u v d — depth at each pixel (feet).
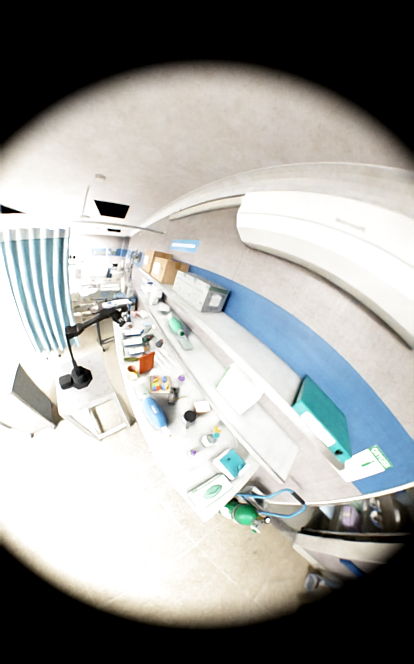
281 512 1.911
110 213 4.028
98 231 9.811
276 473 1.087
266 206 0.905
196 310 2.196
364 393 0.788
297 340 1.625
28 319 2.148
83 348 5.883
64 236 1.908
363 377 0.825
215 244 2.477
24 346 3.107
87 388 2.135
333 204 0.375
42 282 2.174
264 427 1.790
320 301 1.255
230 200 1.692
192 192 2.189
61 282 2.860
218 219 2.218
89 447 2.564
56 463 1.324
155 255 3.474
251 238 1.444
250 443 1.498
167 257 3.770
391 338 0.493
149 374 3.444
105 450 2.833
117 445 3.238
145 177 1.424
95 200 2.145
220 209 2.083
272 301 1.843
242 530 1.428
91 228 7.568
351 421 0.880
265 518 0.847
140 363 3.082
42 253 1.491
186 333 3.372
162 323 3.367
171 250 4.013
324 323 1.265
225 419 1.759
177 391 3.350
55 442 1.819
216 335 1.687
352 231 0.376
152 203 3.223
